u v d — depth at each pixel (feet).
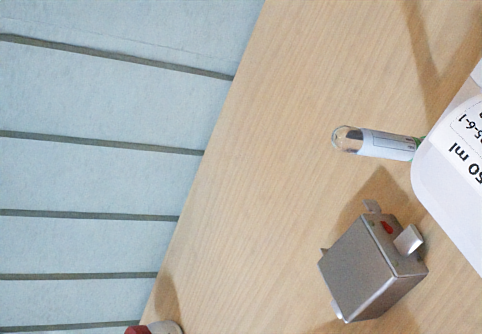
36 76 1.311
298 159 1.277
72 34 1.314
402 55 1.023
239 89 1.523
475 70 0.709
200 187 1.676
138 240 1.813
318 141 1.220
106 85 1.421
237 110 1.524
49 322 1.884
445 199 0.728
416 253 0.956
